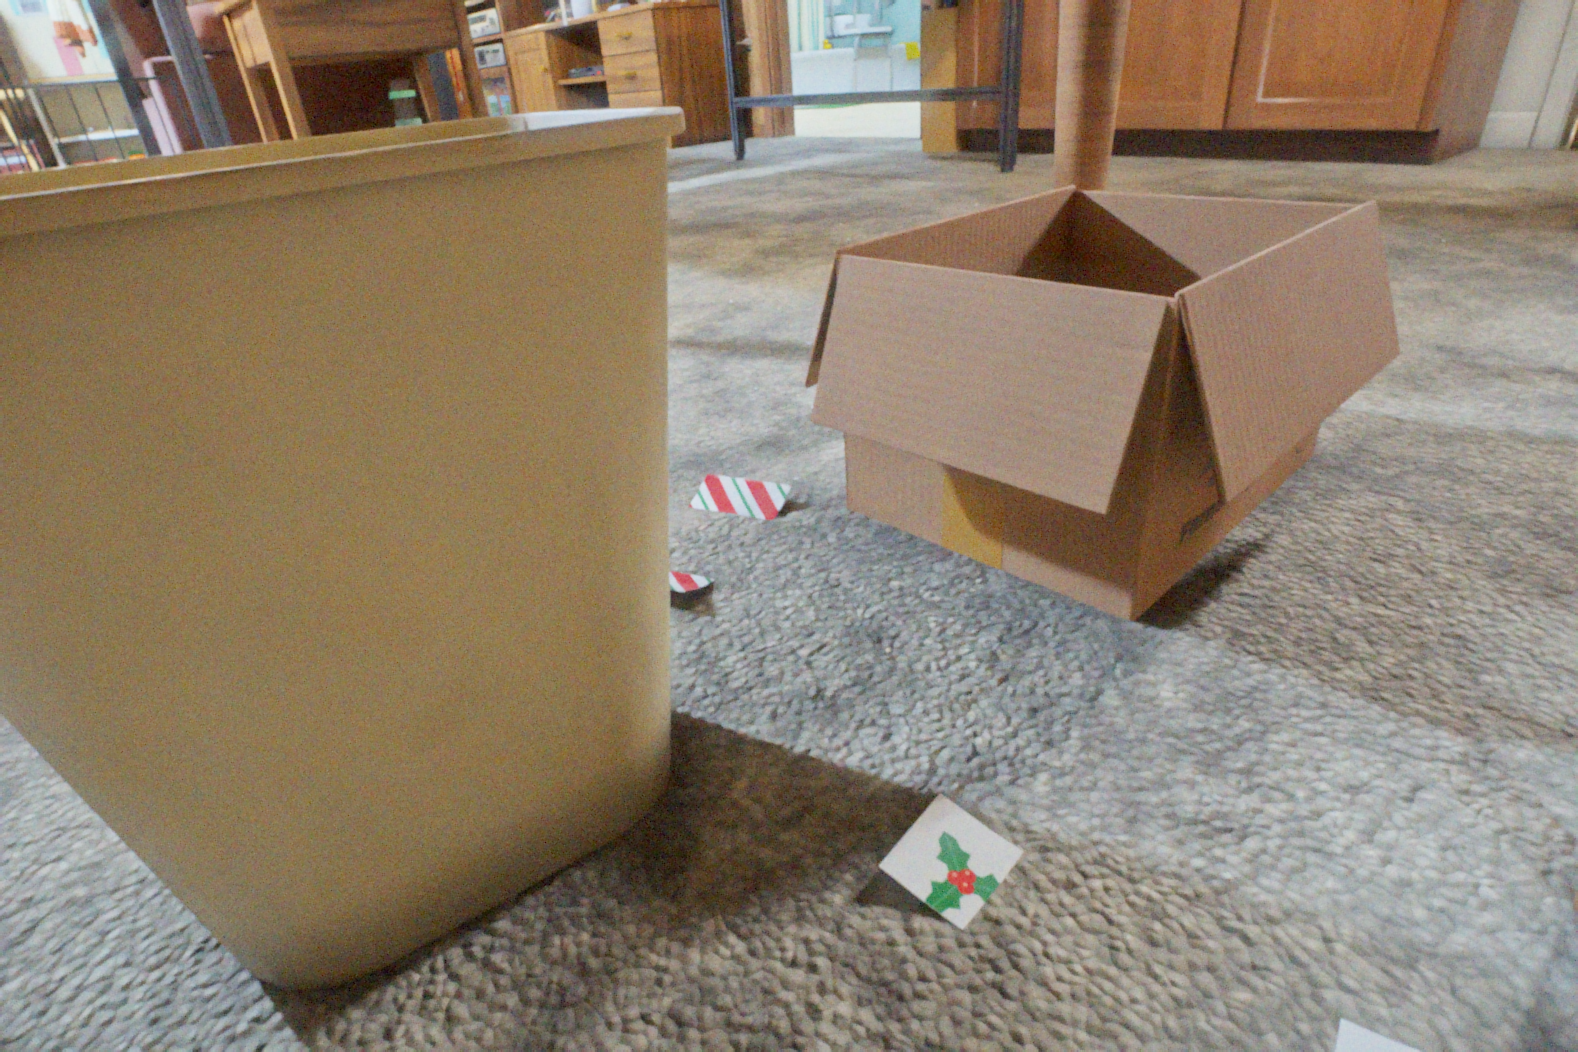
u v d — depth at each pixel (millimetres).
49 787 447
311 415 228
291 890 294
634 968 330
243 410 217
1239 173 1968
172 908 372
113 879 388
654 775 391
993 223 661
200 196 188
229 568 233
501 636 298
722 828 388
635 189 258
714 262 1513
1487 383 767
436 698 293
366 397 234
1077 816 376
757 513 652
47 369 190
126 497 210
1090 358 440
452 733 303
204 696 244
